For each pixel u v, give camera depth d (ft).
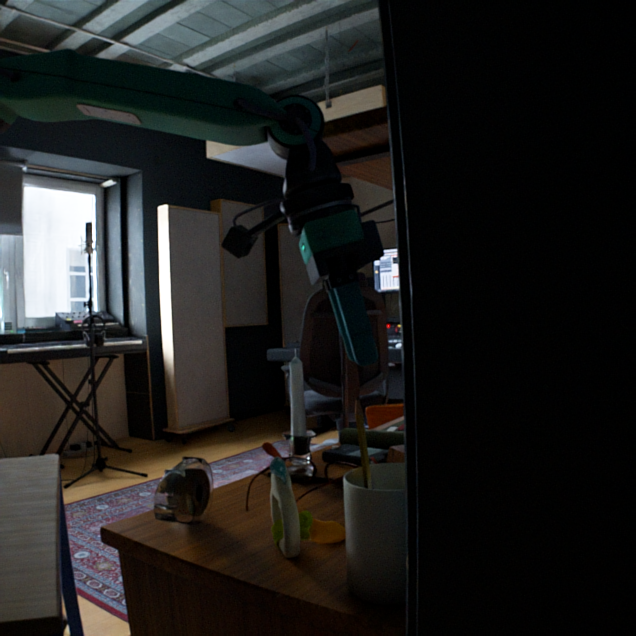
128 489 10.822
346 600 1.394
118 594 6.306
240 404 18.576
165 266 15.136
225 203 17.607
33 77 1.560
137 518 2.075
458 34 0.949
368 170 2.419
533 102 0.877
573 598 0.847
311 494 2.342
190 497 1.964
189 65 13.967
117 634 5.383
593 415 0.837
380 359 11.306
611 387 0.819
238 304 17.953
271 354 14.926
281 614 1.447
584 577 0.838
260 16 12.027
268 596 1.468
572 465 0.857
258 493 2.384
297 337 19.180
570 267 0.856
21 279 13.884
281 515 1.817
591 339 0.838
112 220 16.101
